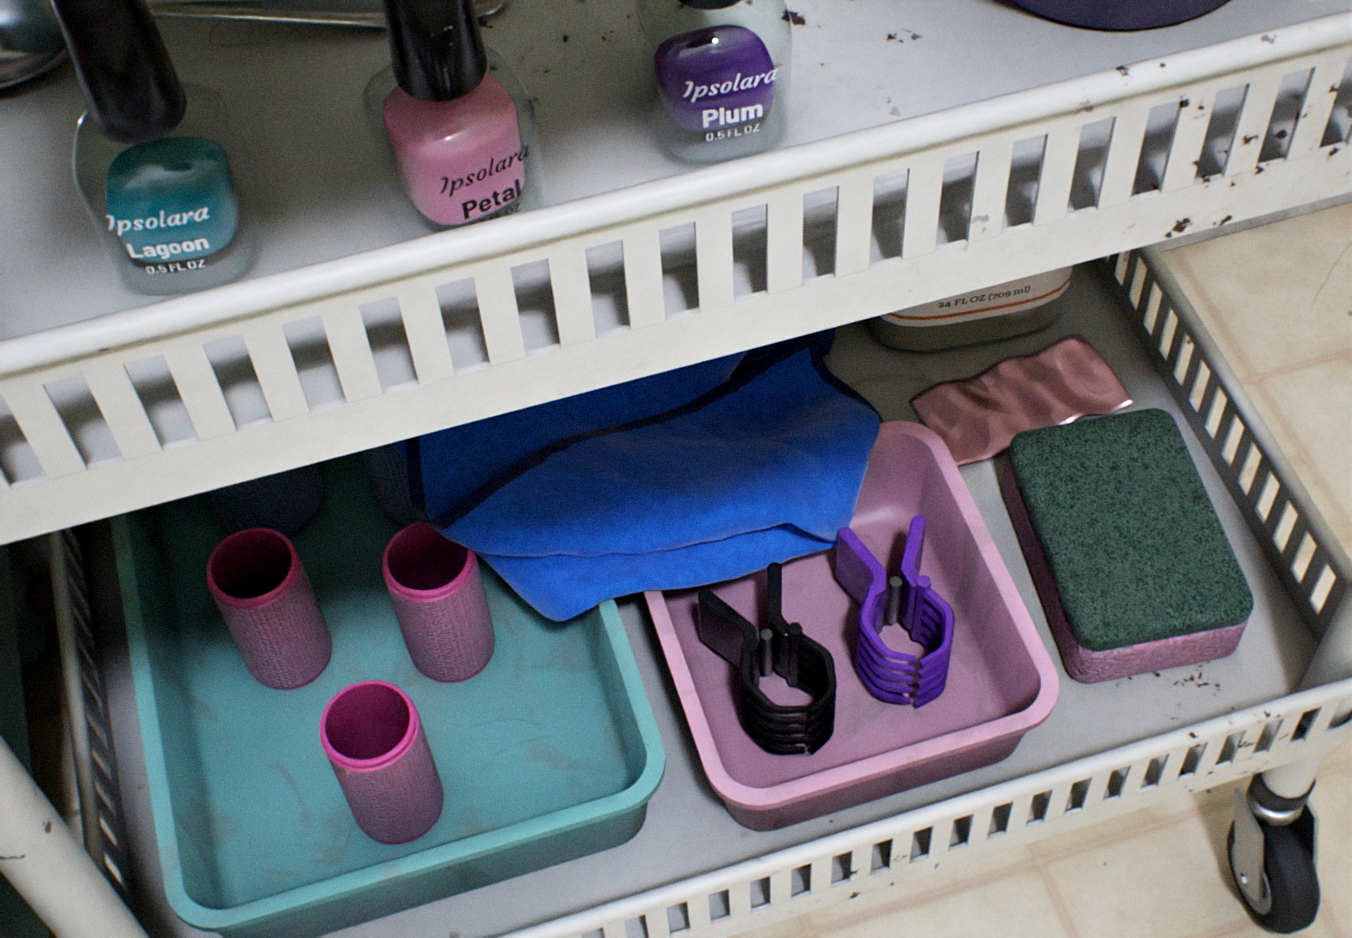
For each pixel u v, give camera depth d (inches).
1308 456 35.03
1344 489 34.56
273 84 16.41
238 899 24.69
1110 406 29.21
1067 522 26.48
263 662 25.83
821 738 25.57
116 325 12.35
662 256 15.06
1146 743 23.71
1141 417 27.53
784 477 25.86
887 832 23.15
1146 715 26.04
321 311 12.87
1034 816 25.19
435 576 26.29
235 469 13.93
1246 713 23.91
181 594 27.52
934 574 27.31
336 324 13.02
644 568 25.26
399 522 28.07
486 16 16.77
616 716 25.67
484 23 16.80
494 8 16.76
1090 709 26.12
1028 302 29.27
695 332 14.30
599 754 25.82
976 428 28.94
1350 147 14.98
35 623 32.76
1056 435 27.39
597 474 25.69
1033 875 30.29
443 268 12.90
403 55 13.82
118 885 24.12
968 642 26.60
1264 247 38.15
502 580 27.55
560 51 16.55
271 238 15.32
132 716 26.53
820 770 25.57
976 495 28.33
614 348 14.16
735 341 14.54
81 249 15.31
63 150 16.01
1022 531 27.42
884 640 26.74
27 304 14.97
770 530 26.14
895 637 26.77
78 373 12.63
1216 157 15.52
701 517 25.36
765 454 26.26
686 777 25.70
